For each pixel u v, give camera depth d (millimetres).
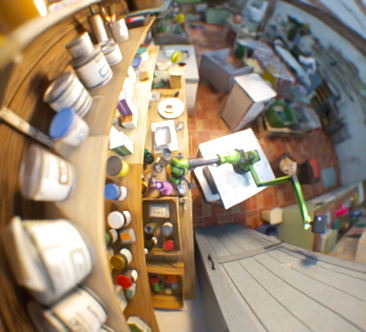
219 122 2144
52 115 265
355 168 1445
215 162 535
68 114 208
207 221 1696
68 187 218
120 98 459
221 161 528
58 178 187
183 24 1718
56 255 103
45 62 158
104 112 298
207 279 521
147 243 819
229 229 1398
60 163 204
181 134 1078
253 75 1389
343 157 1884
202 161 520
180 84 1171
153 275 709
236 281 432
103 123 288
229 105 1737
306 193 1839
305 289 193
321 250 692
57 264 93
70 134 220
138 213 506
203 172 1733
